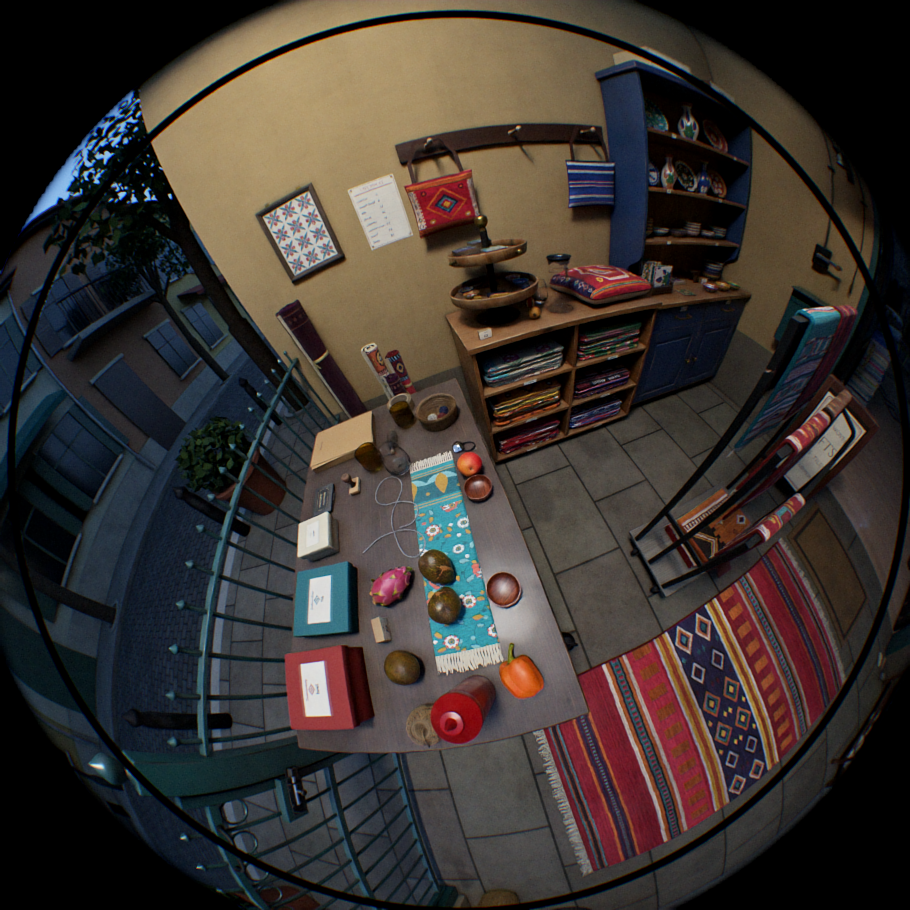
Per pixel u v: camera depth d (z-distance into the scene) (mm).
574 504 1415
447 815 593
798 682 410
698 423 1481
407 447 894
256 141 427
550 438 1616
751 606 771
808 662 432
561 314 1025
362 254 964
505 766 721
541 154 722
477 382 1144
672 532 1012
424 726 358
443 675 458
